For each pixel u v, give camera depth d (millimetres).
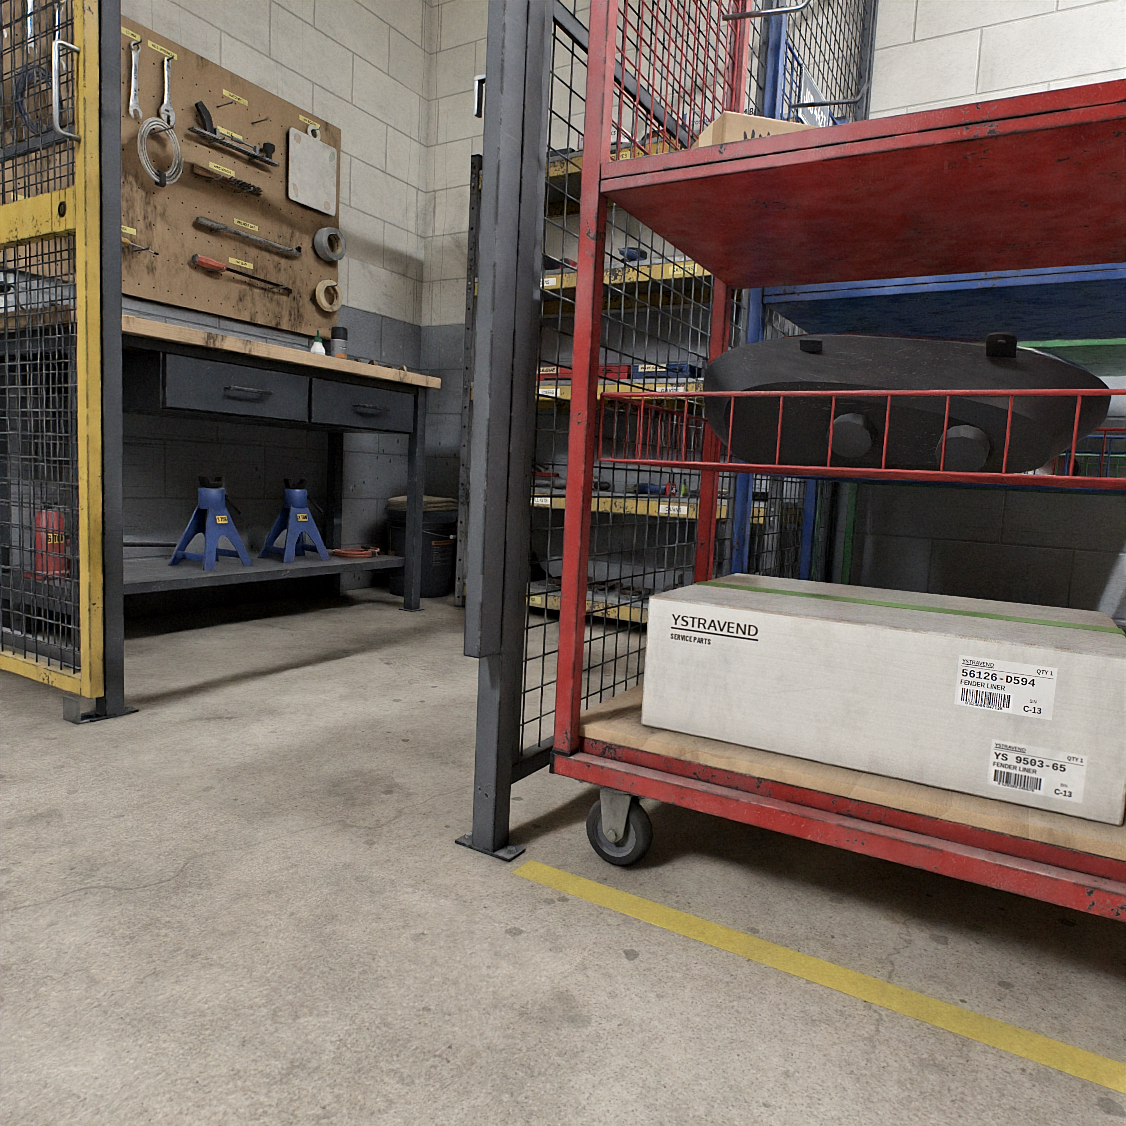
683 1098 717
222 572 2475
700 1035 800
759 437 1107
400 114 3511
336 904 1005
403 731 1677
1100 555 2438
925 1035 816
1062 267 1356
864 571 2797
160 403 2158
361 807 1294
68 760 1426
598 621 3075
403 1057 749
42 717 1647
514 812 1305
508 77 1013
